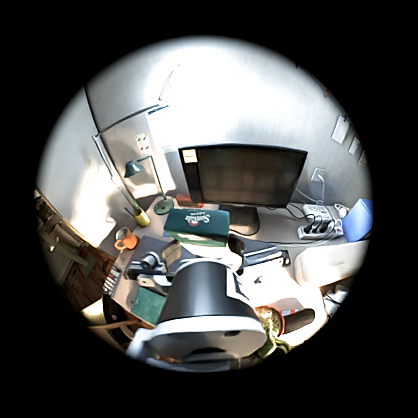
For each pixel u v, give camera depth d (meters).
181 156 0.390
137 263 0.096
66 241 0.922
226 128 0.418
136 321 0.346
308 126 0.284
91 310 0.426
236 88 0.280
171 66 0.231
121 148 0.583
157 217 0.633
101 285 0.841
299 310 0.180
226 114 0.372
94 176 0.538
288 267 0.322
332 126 0.220
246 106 0.326
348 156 0.253
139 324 0.580
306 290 0.230
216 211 0.147
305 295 0.218
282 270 0.321
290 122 0.310
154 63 0.212
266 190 0.408
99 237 0.591
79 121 0.308
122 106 0.372
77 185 0.419
